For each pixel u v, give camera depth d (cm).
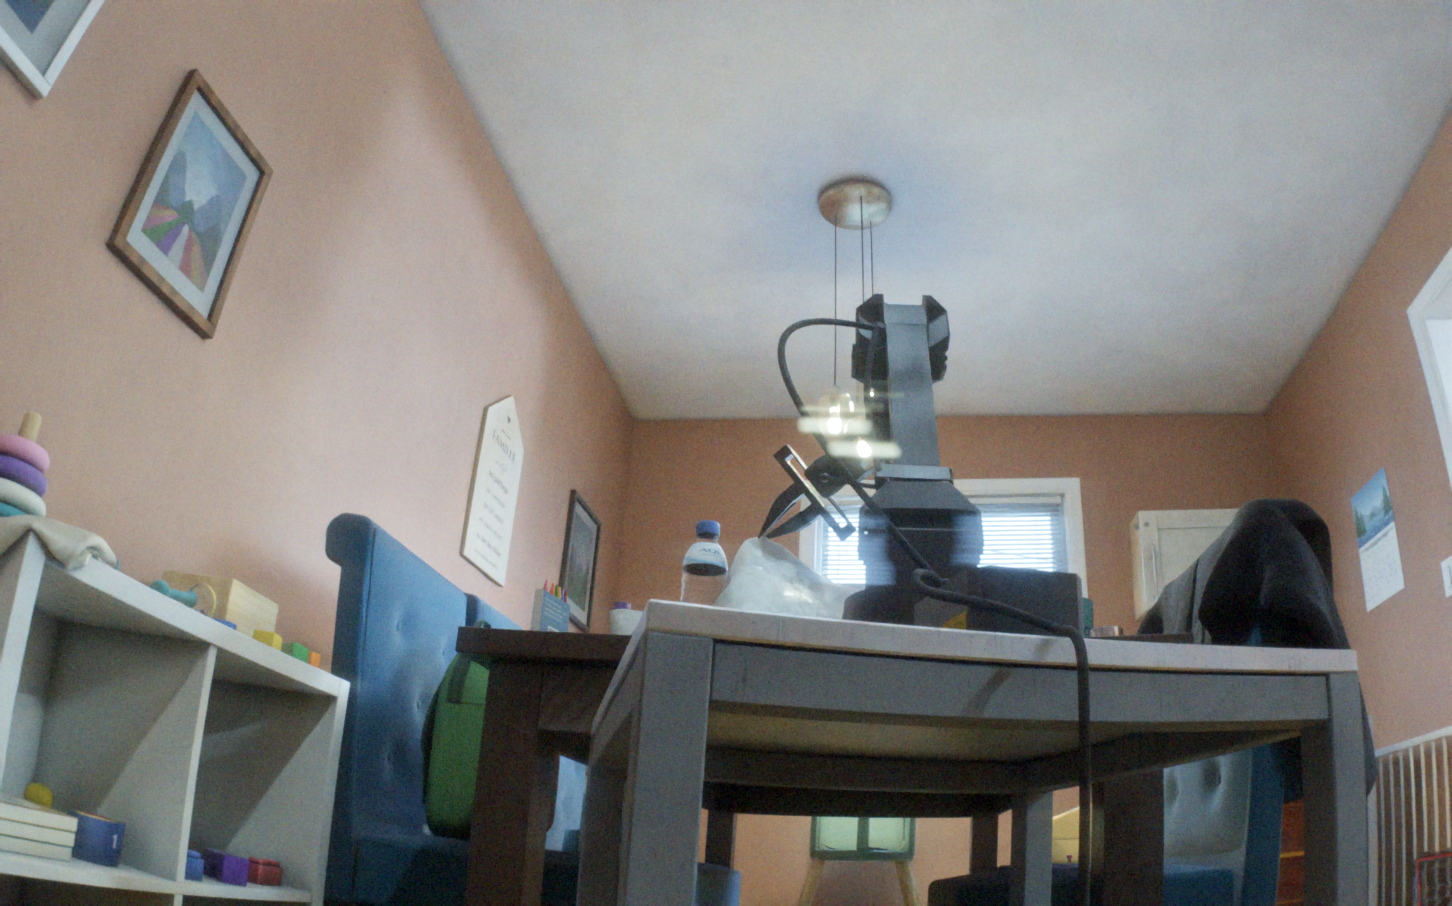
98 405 126.0
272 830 129.6
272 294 173.3
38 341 112.7
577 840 193.3
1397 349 264.5
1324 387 327.1
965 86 243.5
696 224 310.4
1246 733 59.0
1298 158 246.4
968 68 237.2
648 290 347.9
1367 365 288.2
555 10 229.1
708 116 263.6
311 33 179.6
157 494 140.0
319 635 188.2
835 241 291.1
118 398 130.7
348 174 199.7
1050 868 86.9
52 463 115.9
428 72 235.6
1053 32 221.3
